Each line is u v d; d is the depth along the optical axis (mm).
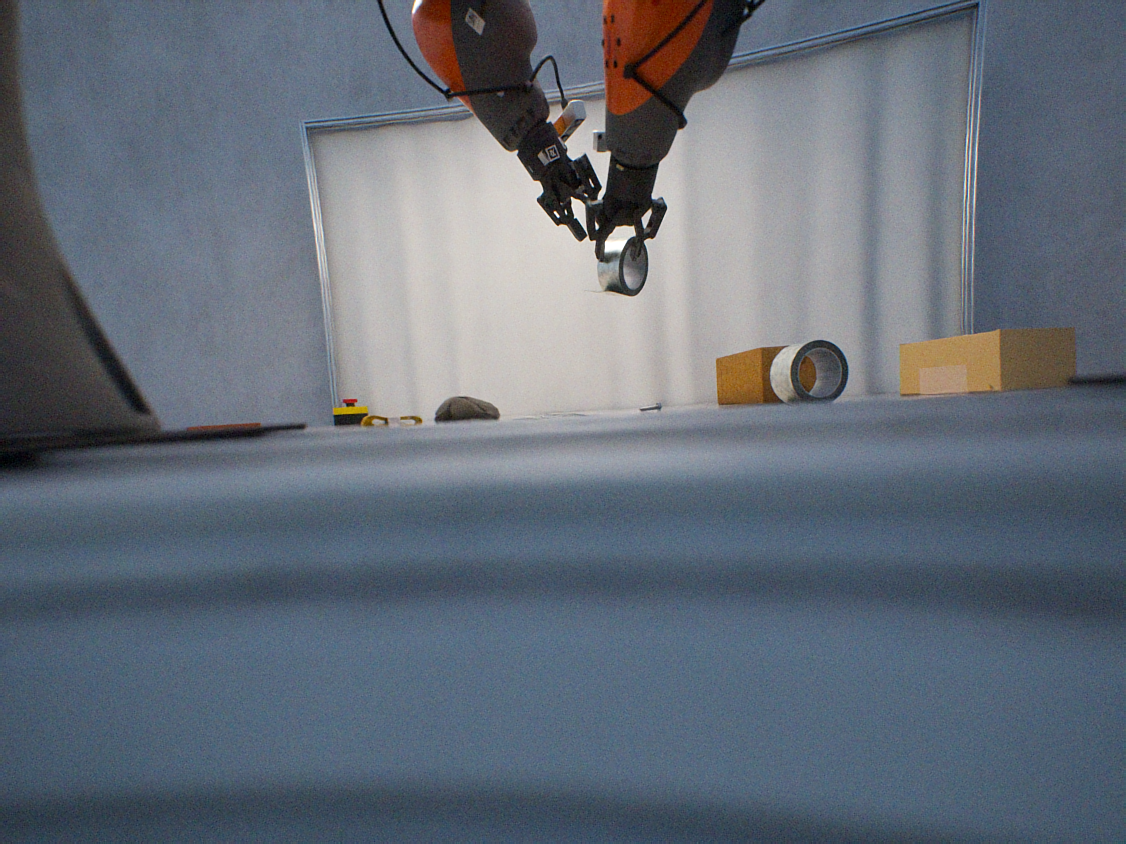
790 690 61
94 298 1839
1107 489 66
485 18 615
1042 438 79
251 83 1696
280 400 1743
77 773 77
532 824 86
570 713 66
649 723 64
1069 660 57
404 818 82
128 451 218
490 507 79
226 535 90
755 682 62
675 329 1347
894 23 1205
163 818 87
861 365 1268
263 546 86
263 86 1689
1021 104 1326
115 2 1757
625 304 1363
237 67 1701
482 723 68
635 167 642
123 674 75
